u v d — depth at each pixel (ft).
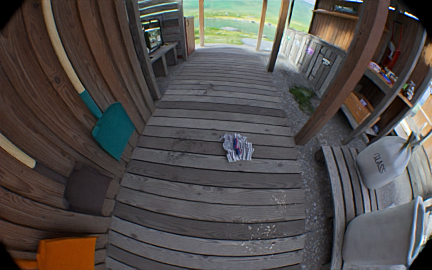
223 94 4.706
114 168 2.483
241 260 1.740
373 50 0.774
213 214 2.387
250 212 2.398
